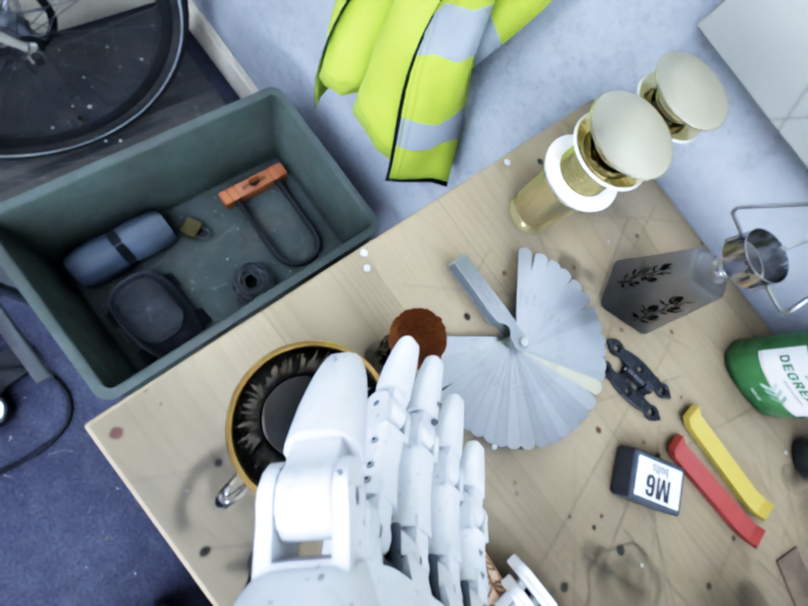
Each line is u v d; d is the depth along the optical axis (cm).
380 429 13.8
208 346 28.7
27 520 91.4
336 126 93.6
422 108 49.3
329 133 98.2
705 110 29.5
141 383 69.5
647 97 31.2
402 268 34.0
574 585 31.9
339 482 6.1
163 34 99.1
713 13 31.4
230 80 126.1
